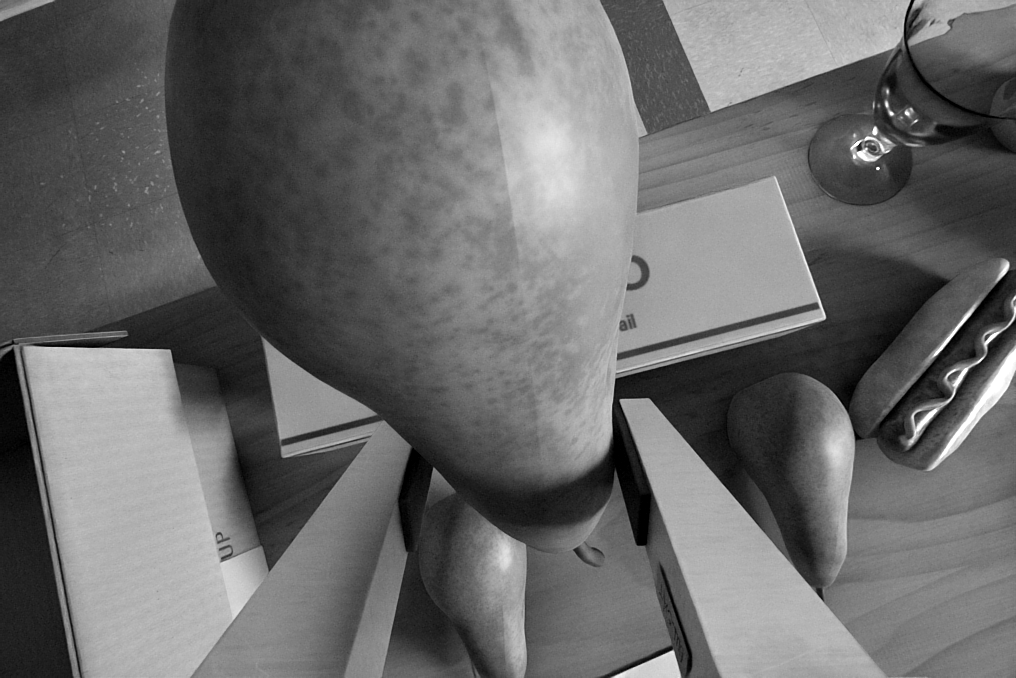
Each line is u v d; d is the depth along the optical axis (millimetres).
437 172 57
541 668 378
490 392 79
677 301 299
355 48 54
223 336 442
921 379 345
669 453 108
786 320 292
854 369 388
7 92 1479
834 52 1257
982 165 402
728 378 396
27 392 276
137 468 308
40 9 1512
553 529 112
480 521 333
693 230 304
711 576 80
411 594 395
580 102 63
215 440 403
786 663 68
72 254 1379
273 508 415
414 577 397
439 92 55
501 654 336
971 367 342
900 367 349
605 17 72
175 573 304
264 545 412
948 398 332
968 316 346
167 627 290
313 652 71
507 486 99
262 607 78
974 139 405
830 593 367
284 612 77
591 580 384
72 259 1376
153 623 284
